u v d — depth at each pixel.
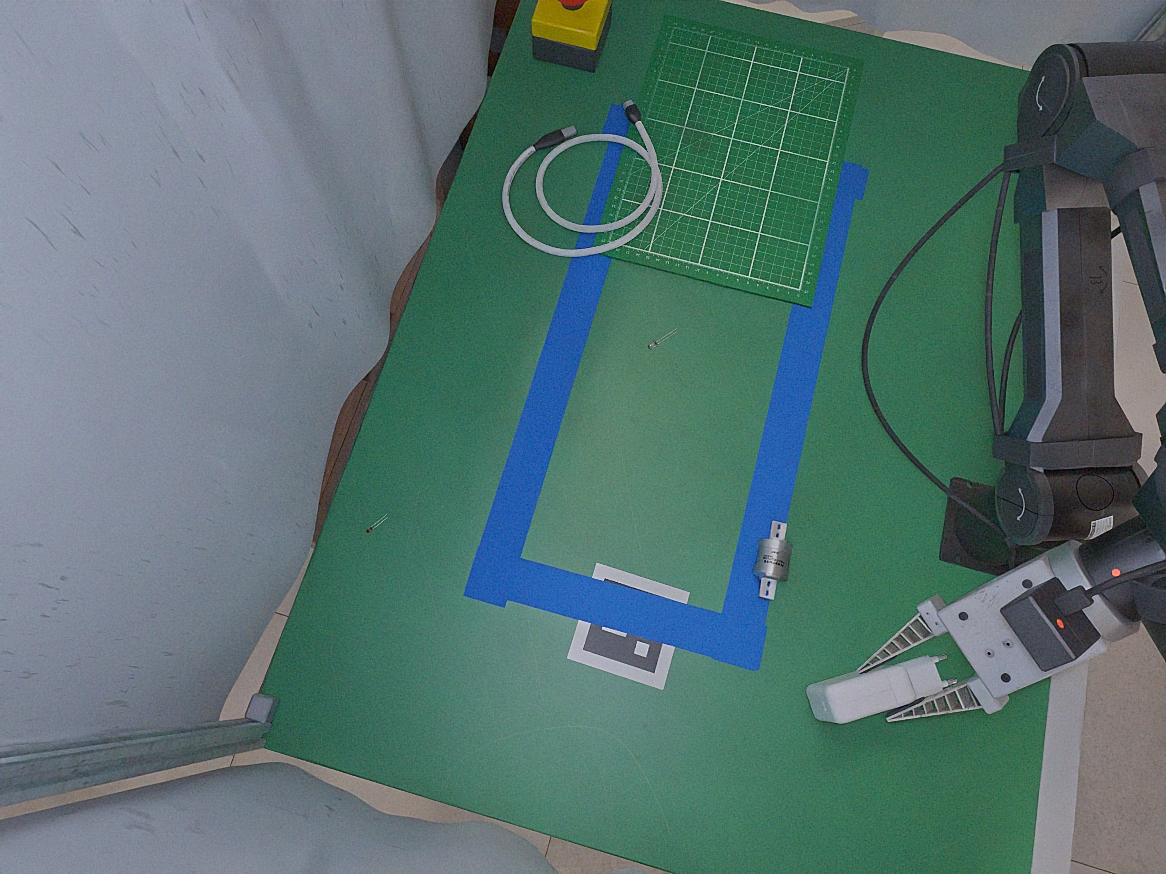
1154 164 0.477
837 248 0.793
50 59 0.318
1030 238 0.588
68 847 0.346
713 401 0.745
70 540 0.402
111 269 0.380
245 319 0.522
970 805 0.647
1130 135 0.485
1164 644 0.468
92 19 0.334
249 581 0.612
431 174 0.782
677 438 0.734
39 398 0.352
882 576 0.700
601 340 0.762
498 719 0.663
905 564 0.703
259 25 0.437
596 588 0.694
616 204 0.801
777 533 0.696
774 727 0.663
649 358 0.757
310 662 0.674
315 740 0.657
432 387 0.746
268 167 0.478
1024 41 0.830
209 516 0.521
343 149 0.588
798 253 0.787
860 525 0.713
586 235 0.794
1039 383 0.585
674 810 0.644
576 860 1.435
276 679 0.670
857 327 0.768
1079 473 0.574
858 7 0.868
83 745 0.425
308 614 0.686
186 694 0.590
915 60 0.860
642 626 0.685
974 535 0.677
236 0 0.406
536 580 0.696
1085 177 0.556
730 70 0.850
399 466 0.724
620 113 0.836
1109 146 0.496
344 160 0.594
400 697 0.667
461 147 1.853
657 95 0.840
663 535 0.708
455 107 0.790
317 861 0.463
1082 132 0.503
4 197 0.310
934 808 0.646
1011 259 0.791
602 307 0.772
